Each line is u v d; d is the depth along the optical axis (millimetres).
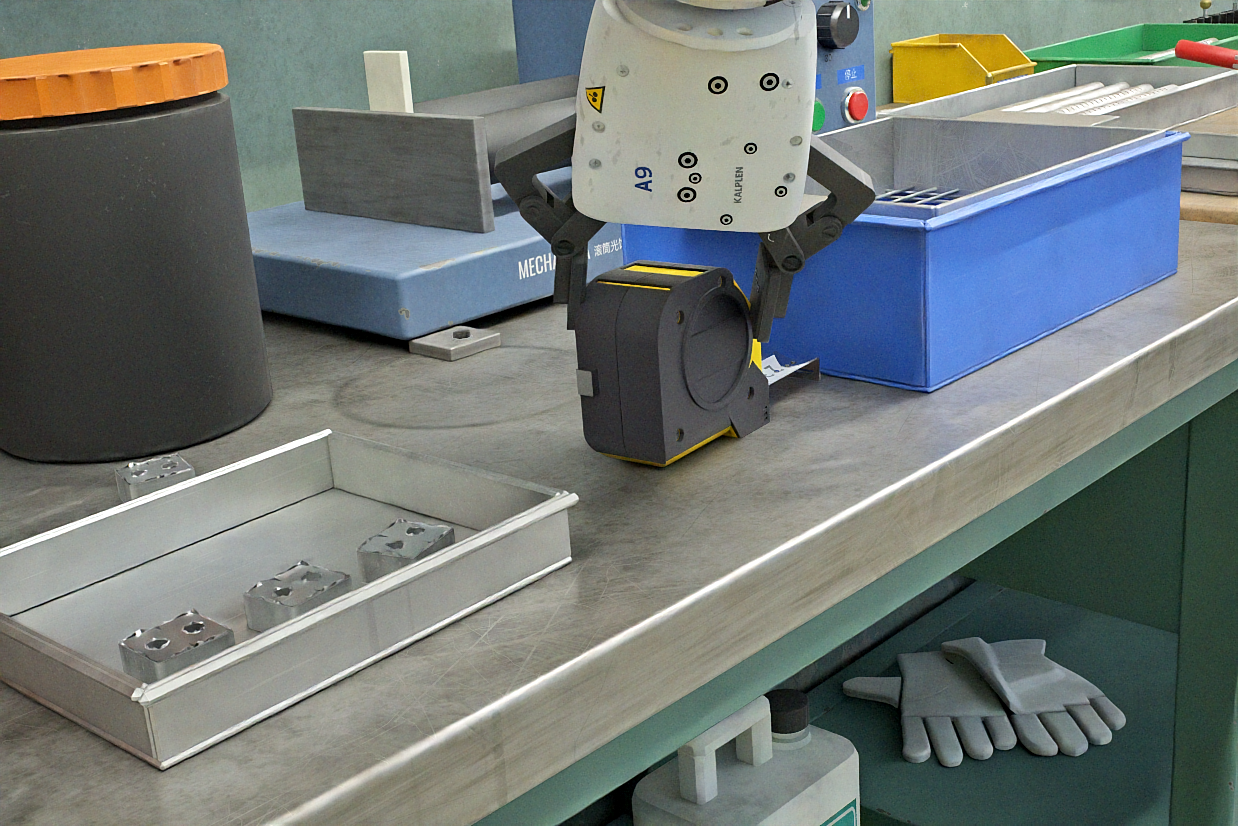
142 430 783
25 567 607
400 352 945
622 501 686
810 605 645
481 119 1000
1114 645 1949
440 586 571
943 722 1778
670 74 623
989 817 1614
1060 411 781
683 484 700
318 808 470
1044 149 1015
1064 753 1715
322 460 711
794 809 1287
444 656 555
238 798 474
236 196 812
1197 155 1354
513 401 835
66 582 621
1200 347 896
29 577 609
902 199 1051
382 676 544
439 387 869
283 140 1245
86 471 775
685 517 663
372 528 668
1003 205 815
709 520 658
